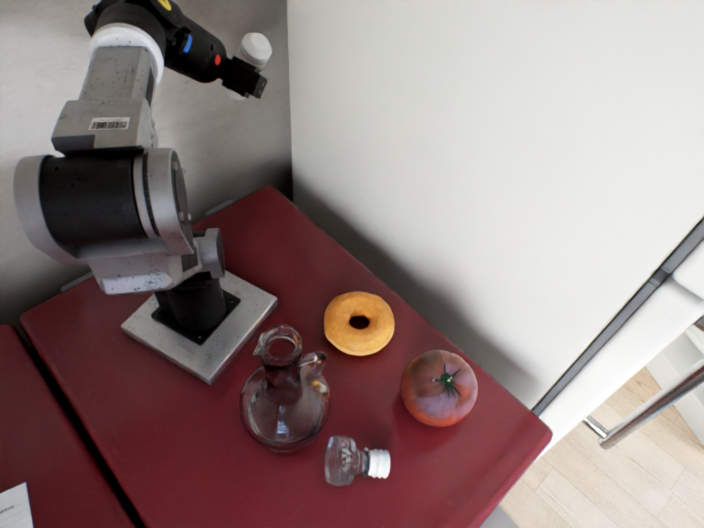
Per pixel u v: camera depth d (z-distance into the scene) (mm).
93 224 312
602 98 484
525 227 640
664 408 673
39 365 684
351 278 789
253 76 593
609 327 629
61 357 673
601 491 1575
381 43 661
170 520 561
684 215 483
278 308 745
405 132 715
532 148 572
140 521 625
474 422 657
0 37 581
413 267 877
